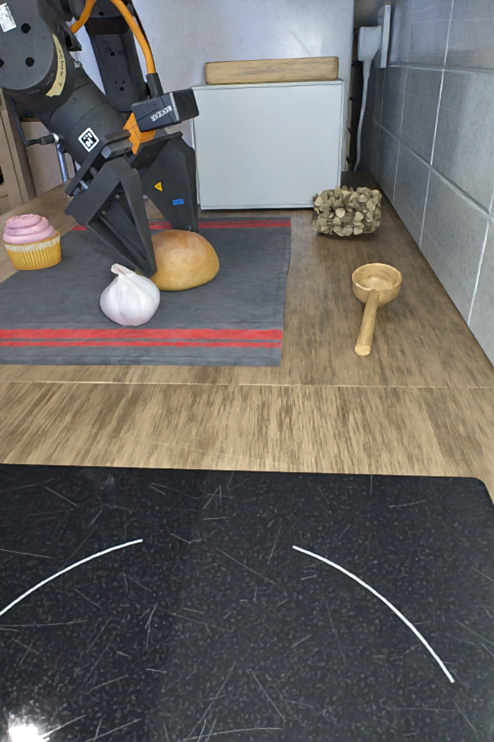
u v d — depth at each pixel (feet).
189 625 0.690
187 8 3.098
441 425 1.064
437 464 0.965
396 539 0.799
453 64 1.570
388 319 1.497
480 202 1.324
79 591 0.742
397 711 0.590
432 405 1.126
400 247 2.043
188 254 1.641
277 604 0.712
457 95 1.526
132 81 2.642
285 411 1.128
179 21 3.135
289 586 0.735
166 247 1.639
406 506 0.856
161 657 0.655
